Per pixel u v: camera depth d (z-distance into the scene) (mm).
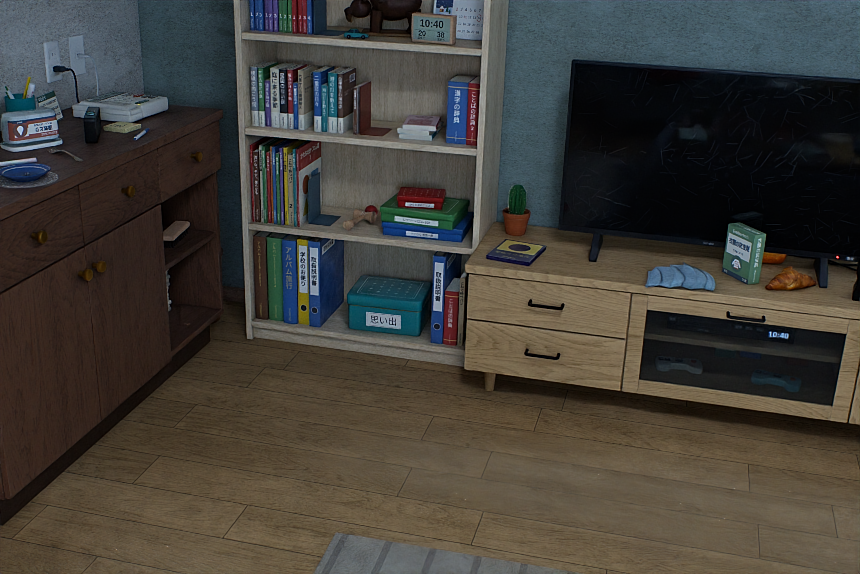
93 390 2739
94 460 2807
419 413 3109
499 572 2398
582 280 2980
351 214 3543
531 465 2851
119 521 2548
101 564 2388
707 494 2740
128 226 2813
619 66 2966
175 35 3571
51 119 2755
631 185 3077
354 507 2635
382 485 2734
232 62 3552
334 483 2736
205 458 2834
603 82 2993
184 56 3590
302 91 3253
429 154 3468
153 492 2671
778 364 3244
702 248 3256
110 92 3231
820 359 2935
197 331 3344
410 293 3474
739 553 2501
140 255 2895
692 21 3126
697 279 2932
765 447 2981
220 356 3436
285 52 3472
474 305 3100
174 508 2607
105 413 2814
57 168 2569
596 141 3058
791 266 3124
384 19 3237
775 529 2599
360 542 2491
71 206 2537
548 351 3091
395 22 3340
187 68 3603
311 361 3421
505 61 3312
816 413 2945
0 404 2357
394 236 3338
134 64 3592
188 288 3504
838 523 2632
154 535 2498
